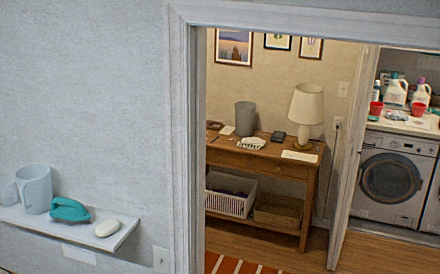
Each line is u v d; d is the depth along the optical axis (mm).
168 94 1246
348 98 3164
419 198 3513
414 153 3367
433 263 3311
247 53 3274
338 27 1025
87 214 1449
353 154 2779
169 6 1141
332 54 3076
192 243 1490
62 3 1262
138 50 1240
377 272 3212
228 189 3848
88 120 1407
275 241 3501
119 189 1484
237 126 3341
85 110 1394
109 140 1411
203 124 1393
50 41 1331
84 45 1295
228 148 3192
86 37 1281
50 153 1525
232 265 3238
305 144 3210
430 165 3375
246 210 3442
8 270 1894
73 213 1452
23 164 1595
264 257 3330
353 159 2792
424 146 3319
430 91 3539
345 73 3099
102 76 1318
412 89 3711
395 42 998
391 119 3439
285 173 3142
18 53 1392
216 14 1111
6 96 1486
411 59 3777
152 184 1425
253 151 3159
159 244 1527
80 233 1419
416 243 3513
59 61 1350
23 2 1306
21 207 1538
